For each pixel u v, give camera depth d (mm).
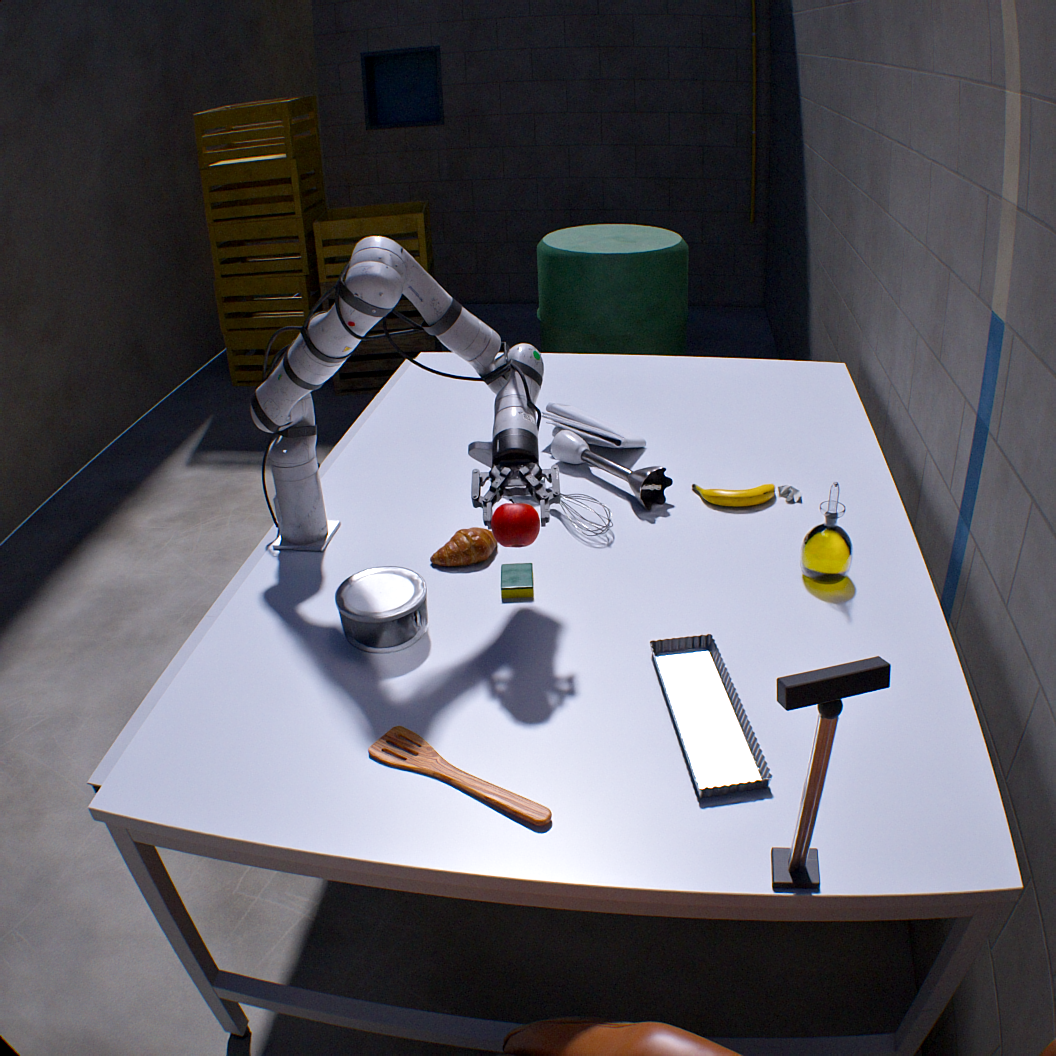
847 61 2574
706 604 1583
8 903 1752
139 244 4173
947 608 1691
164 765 1258
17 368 3316
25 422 3402
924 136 1792
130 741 1306
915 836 1094
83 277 3728
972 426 1566
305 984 1657
